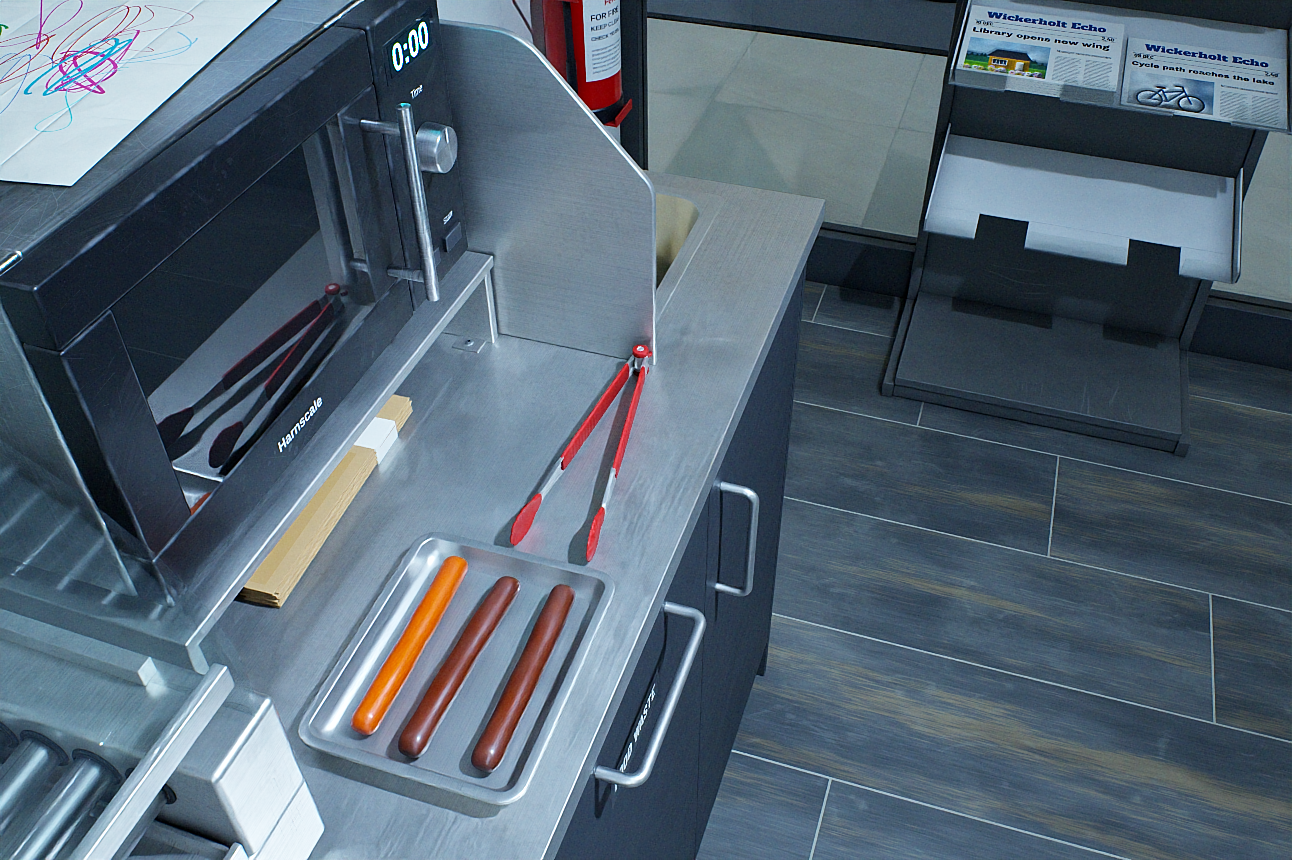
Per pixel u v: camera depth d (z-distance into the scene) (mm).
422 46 926
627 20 2620
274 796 675
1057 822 1790
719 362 1147
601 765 929
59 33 836
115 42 822
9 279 598
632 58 2677
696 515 1015
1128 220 2290
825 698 1971
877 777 1854
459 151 1052
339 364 910
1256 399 2562
